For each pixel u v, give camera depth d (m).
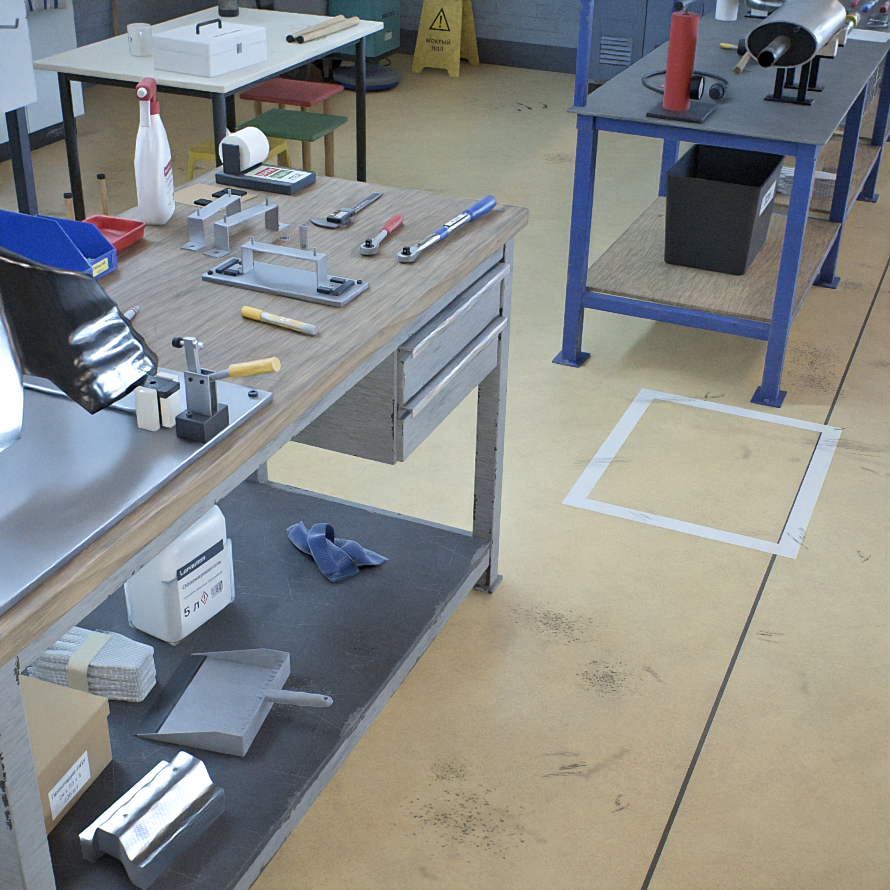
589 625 2.878
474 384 2.581
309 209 2.559
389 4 7.020
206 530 2.537
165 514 1.579
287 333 2.028
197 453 1.666
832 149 5.454
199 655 2.521
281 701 2.349
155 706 2.392
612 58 6.977
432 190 5.613
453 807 2.379
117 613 2.644
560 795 2.412
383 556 2.850
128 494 1.567
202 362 1.928
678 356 4.152
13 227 2.126
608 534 3.211
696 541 3.191
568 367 4.060
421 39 7.516
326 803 2.381
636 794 2.419
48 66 4.333
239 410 1.768
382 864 2.255
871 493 3.416
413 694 2.658
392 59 7.875
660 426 3.724
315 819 2.345
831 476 3.491
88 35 6.997
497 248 2.477
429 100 7.004
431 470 3.471
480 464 2.837
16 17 2.136
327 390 1.923
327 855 2.270
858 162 5.292
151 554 1.614
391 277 2.248
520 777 2.452
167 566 2.471
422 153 6.109
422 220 2.516
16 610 1.376
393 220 2.457
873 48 4.562
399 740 2.535
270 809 2.172
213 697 2.415
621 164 6.025
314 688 2.451
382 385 2.245
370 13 6.889
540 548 3.148
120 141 6.176
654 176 5.870
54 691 2.220
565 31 7.543
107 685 2.393
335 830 2.322
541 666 2.747
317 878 2.224
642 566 3.089
